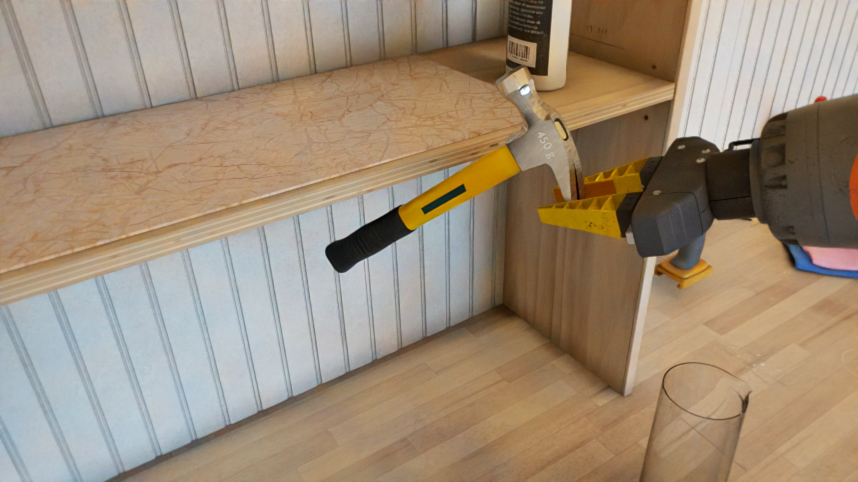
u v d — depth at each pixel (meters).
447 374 1.105
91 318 0.827
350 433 1.001
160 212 0.541
